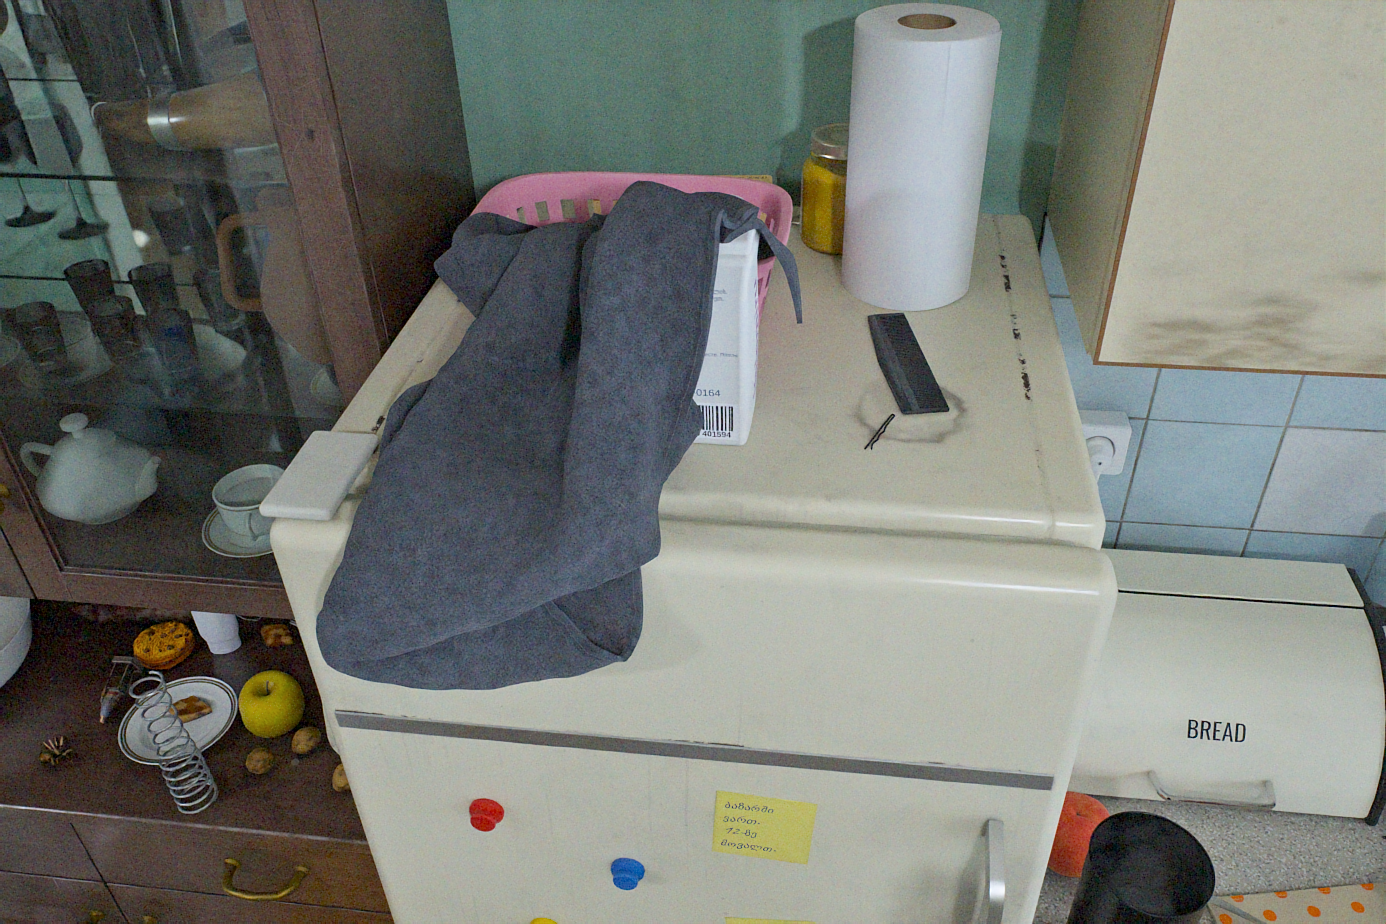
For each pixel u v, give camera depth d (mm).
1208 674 1192
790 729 788
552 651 724
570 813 878
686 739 809
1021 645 715
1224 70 773
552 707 806
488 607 683
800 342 920
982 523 739
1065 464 778
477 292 860
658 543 715
